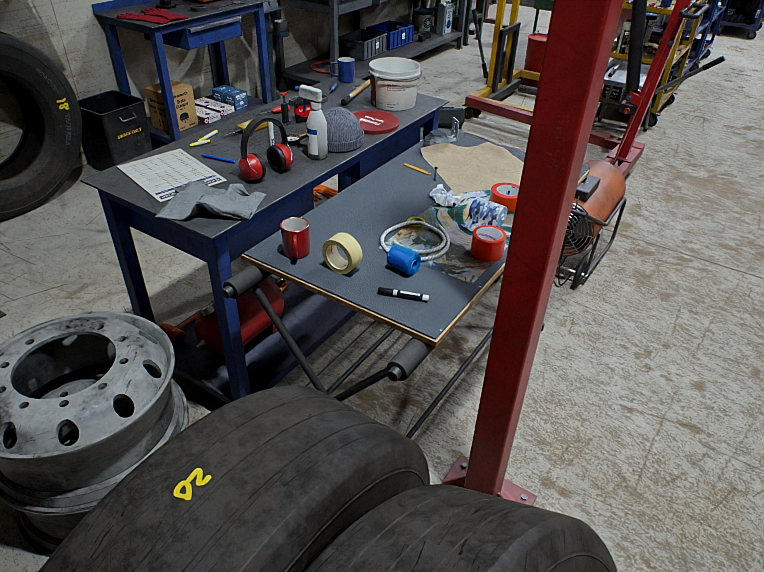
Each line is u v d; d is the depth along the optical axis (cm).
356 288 160.6
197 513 85.2
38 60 319.8
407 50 579.0
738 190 396.5
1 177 351.9
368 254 174.1
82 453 157.7
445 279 165.1
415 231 185.1
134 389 167.8
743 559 188.4
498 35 477.5
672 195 388.0
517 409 166.0
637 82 361.2
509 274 138.7
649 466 216.0
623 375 253.2
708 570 185.2
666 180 405.5
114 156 374.3
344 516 95.9
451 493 107.1
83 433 158.0
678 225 356.8
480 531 89.8
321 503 89.7
